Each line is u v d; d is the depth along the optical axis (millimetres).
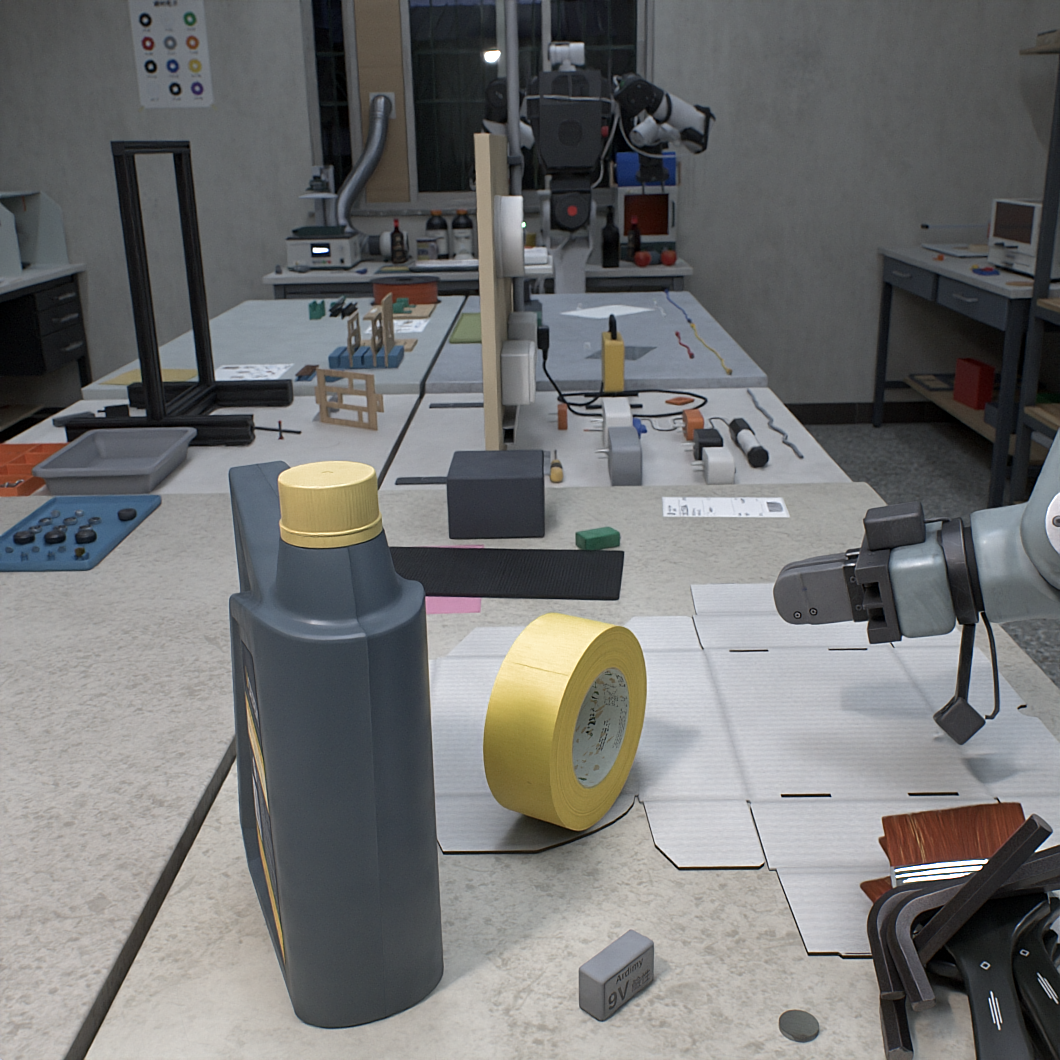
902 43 4620
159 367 1850
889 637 746
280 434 1891
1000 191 4794
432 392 2223
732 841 746
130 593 1196
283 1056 583
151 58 4677
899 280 4611
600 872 723
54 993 630
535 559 1253
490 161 1432
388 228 4877
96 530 1387
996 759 836
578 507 1441
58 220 4841
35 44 4668
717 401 2093
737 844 743
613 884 711
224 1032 599
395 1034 595
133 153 1747
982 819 658
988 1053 539
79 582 1229
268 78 4696
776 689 950
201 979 638
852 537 1312
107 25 4642
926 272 4279
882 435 4919
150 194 4847
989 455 4580
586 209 3756
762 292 4938
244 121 4750
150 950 662
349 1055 582
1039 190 4790
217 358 2518
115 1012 615
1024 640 2915
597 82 3687
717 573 1213
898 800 789
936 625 733
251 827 724
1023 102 4683
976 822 657
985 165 4762
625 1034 592
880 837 694
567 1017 604
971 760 836
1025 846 562
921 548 744
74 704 959
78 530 1379
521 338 1907
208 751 879
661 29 4617
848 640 1038
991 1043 542
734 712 913
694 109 3904
